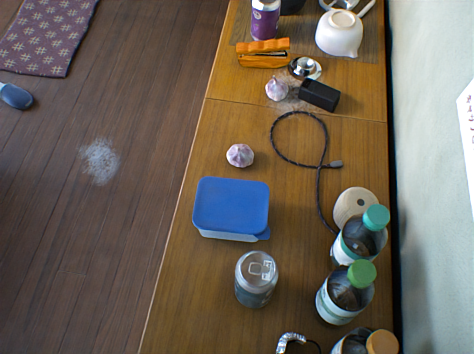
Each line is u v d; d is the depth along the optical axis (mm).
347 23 1119
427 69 869
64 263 1771
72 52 2388
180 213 903
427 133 817
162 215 1892
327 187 943
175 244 867
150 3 2637
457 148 678
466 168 603
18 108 2187
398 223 910
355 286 623
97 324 1647
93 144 2083
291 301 812
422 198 794
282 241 875
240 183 858
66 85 2278
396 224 922
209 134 1012
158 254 1798
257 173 958
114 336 1626
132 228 1857
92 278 1740
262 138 1009
